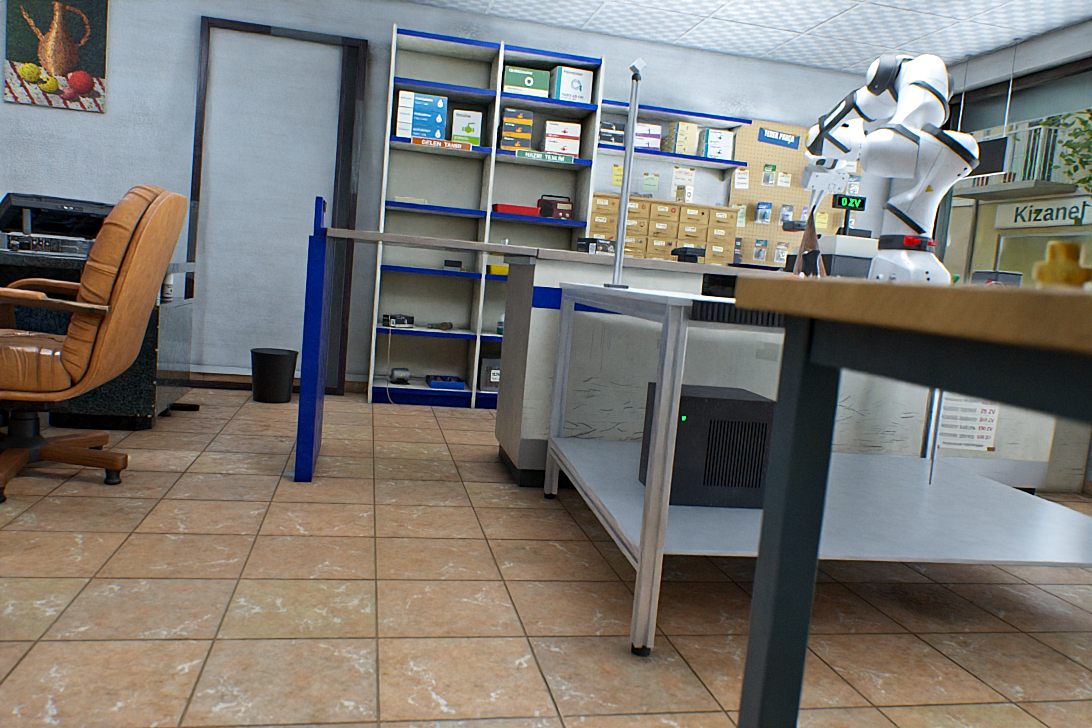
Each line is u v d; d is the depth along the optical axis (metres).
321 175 4.876
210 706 1.471
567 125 4.806
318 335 2.914
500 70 4.651
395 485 3.033
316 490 2.878
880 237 1.949
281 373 4.426
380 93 4.891
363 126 4.893
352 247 4.850
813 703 1.680
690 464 2.216
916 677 1.841
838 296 0.591
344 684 1.588
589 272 3.095
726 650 1.891
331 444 3.600
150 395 3.485
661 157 5.125
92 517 2.398
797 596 0.726
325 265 2.932
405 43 4.711
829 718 1.625
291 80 4.779
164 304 3.544
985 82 4.884
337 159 4.811
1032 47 4.508
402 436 3.897
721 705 1.638
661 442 1.773
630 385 3.182
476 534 2.557
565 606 2.061
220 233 4.796
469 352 5.092
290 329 4.942
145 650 1.650
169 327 3.654
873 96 2.273
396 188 4.952
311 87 4.807
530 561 2.360
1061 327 0.400
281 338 4.937
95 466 2.709
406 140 4.585
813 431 0.710
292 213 4.867
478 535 2.549
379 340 5.037
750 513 2.212
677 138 5.059
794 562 0.721
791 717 0.739
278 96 4.775
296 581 2.065
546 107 4.873
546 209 5.013
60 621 1.741
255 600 1.932
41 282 2.917
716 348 3.240
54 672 1.537
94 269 2.478
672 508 2.191
